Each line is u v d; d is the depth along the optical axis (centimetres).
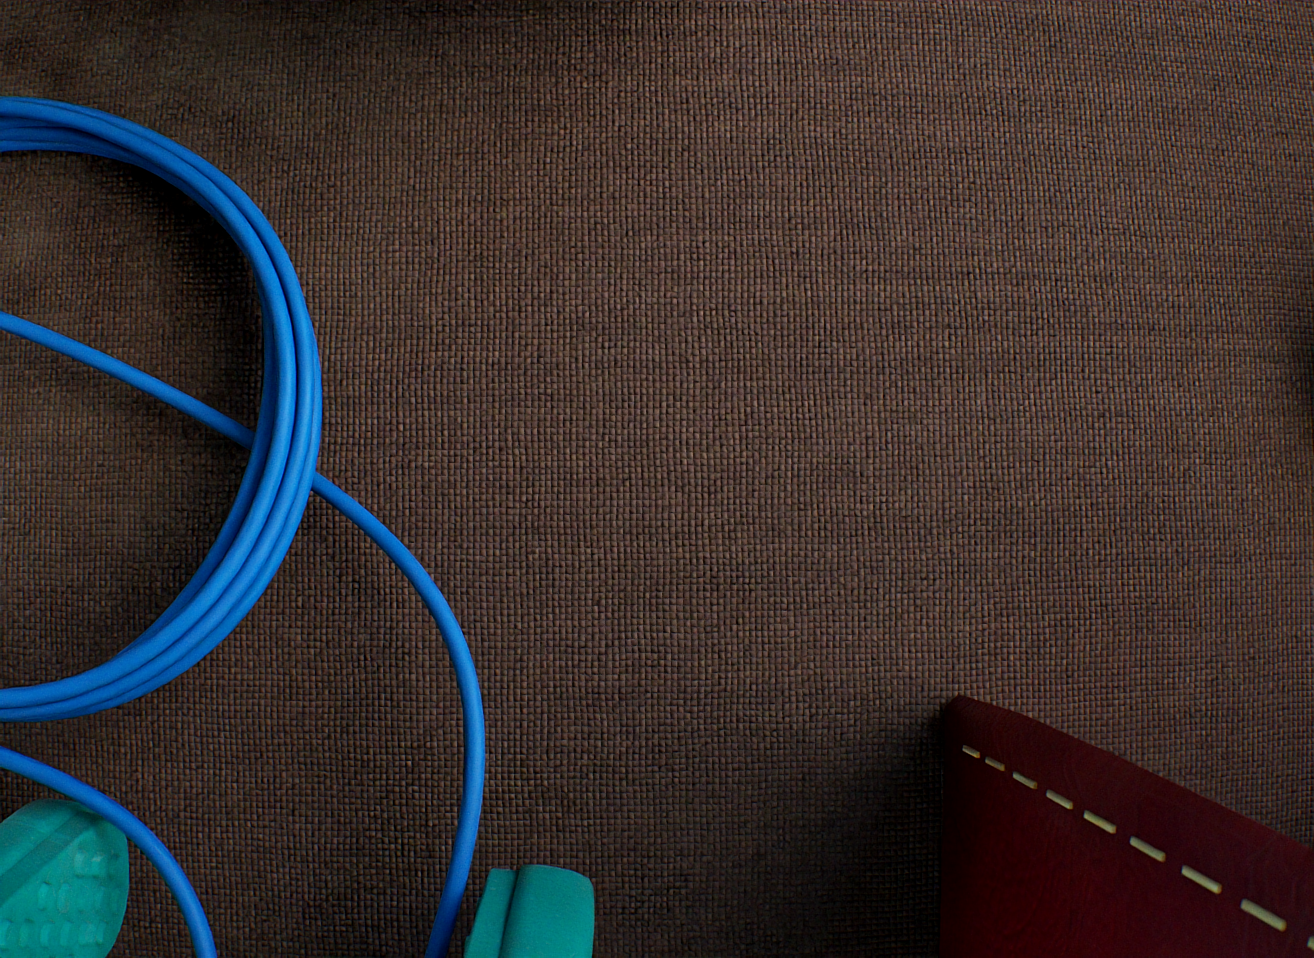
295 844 13.7
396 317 14.3
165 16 14.7
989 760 12.2
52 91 14.5
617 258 14.5
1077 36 14.9
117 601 13.9
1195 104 14.9
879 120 14.7
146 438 14.1
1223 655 14.2
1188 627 14.2
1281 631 14.2
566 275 14.4
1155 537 14.3
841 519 14.2
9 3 14.7
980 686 14.1
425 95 14.6
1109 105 14.8
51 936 10.3
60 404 14.1
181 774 13.7
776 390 14.4
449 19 14.7
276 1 14.7
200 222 14.4
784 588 14.1
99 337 14.2
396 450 14.2
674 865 13.8
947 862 13.5
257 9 14.7
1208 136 14.8
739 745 13.9
